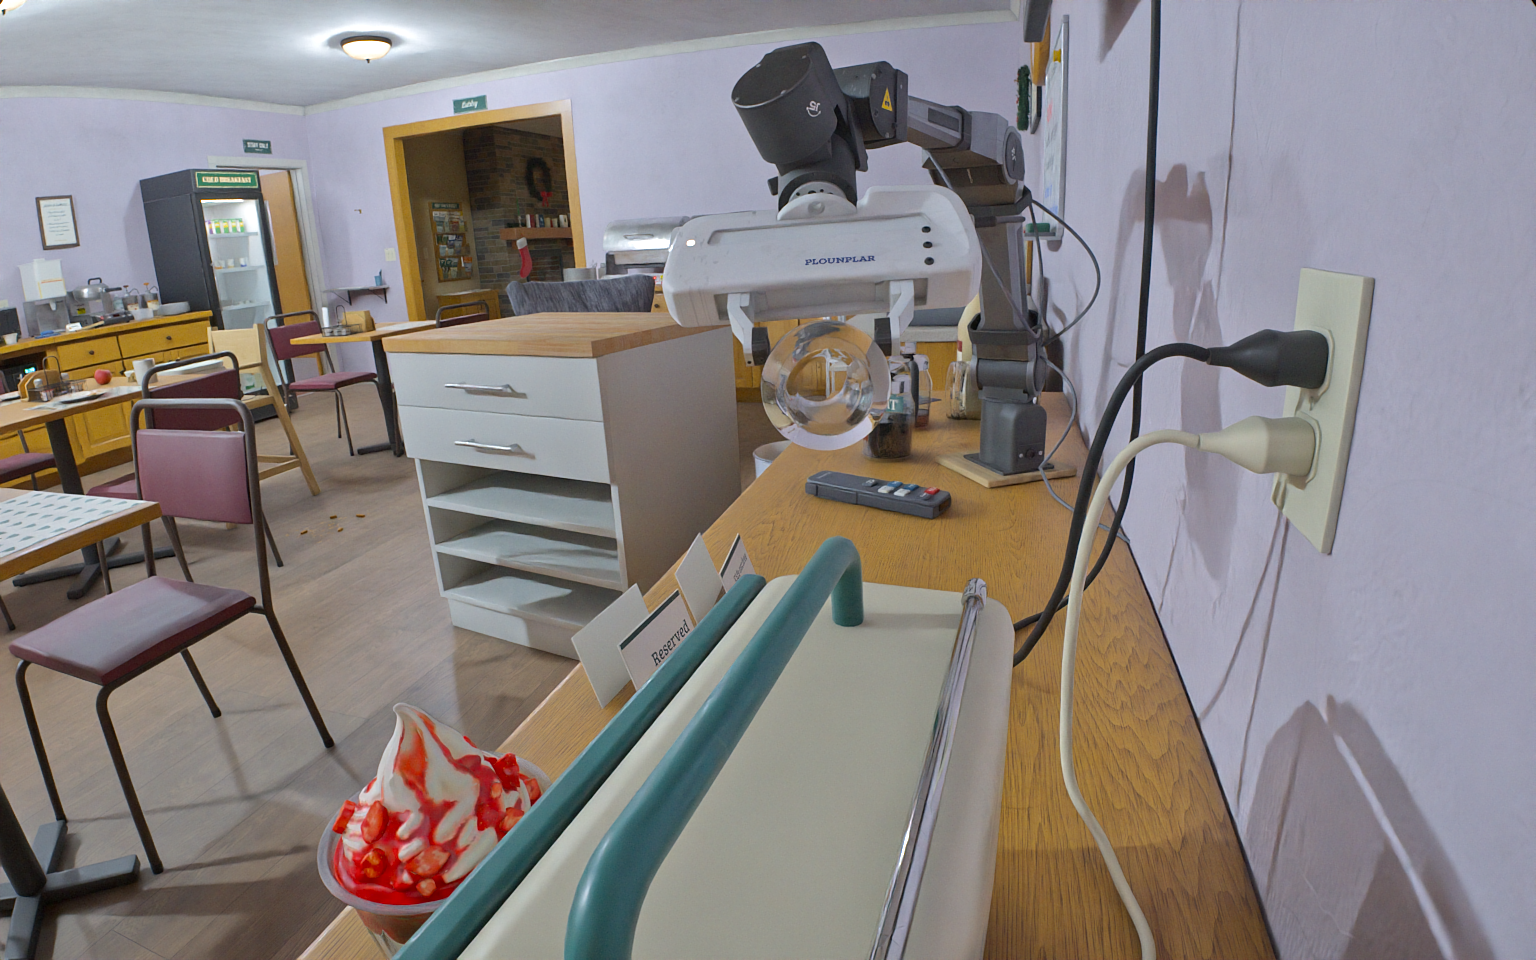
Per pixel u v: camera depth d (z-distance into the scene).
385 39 4.760
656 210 6.065
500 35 5.027
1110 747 0.465
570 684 0.563
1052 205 1.819
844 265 0.474
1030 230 1.708
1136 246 0.784
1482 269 0.201
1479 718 0.194
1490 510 0.197
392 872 0.259
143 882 1.386
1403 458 0.250
